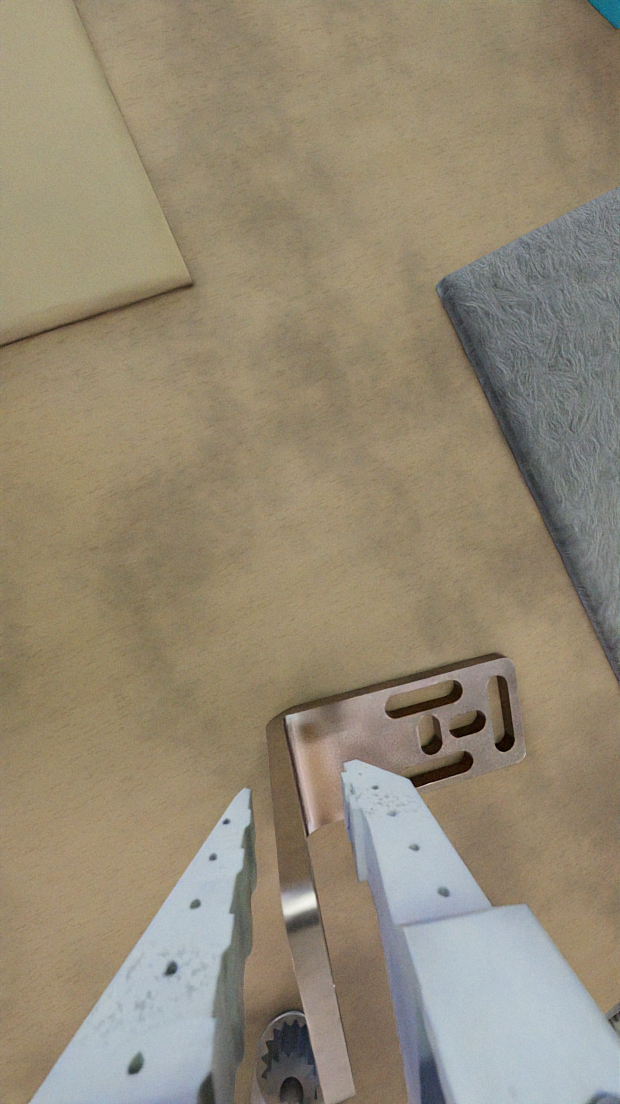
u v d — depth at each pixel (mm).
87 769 121
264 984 136
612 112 137
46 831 120
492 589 142
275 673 129
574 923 160
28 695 116
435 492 135
